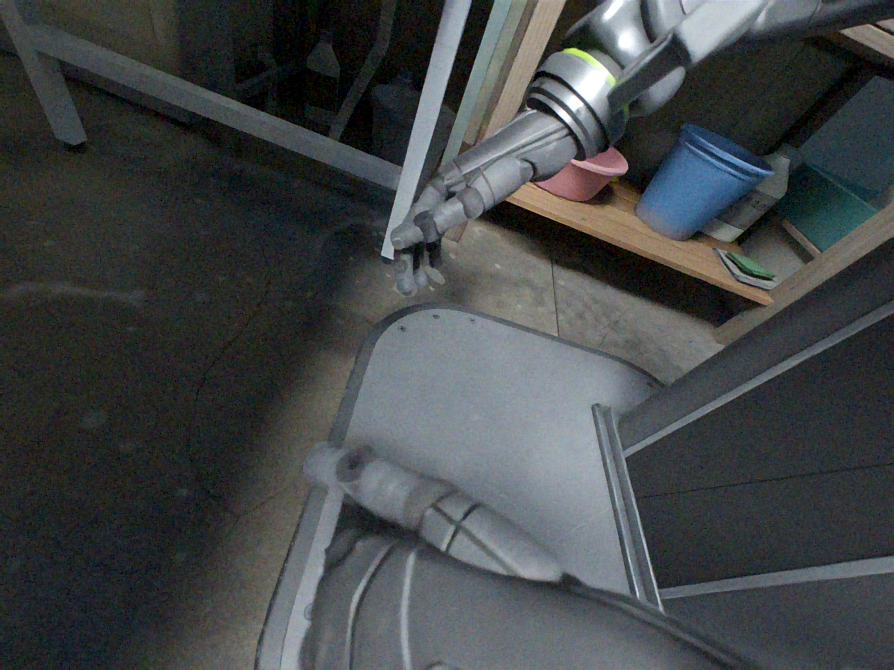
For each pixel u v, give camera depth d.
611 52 0.197
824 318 0.234
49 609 0.361
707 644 0.058
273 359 0.605
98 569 0.388
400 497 0.100
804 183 1.119
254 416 0.537
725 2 0.141
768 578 0.221
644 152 1.244
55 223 0.641
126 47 0.809
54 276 0.578
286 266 0.748
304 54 1.204
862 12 0.198
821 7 0.195
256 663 0.207
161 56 0.809
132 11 0.757
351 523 0.102
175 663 0.363
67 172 0.723
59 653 0.346
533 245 1.134
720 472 0.266
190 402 0.521
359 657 0.070
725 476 0.262
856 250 0.847
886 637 0.174
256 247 0.755
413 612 0.068
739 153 1.001
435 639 0.064
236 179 0.876
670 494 0.299
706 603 0.250
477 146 0.225
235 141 0.902
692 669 0.052
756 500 0.239
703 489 0.274
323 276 0.763
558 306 0.965
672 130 1.187
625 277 1.191
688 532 0.276
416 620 0.067
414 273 0.283
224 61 0.777
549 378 0.424
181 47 0.808
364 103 1.276
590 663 0.054
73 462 0.438
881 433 0.194
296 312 0.681
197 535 0.430
